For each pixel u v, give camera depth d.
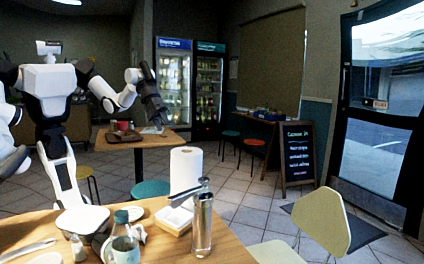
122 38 6.192
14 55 5.139
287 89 3.091
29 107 0.950
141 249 0.644
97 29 5.846
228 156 3.796
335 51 2.343
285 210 2.205
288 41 3.005
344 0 2.107
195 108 4.415
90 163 3.265
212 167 3.277
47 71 0.916
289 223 1.994
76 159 3.391
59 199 1.016
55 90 0.968
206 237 0.618
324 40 2.464
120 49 6.240
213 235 0.725
